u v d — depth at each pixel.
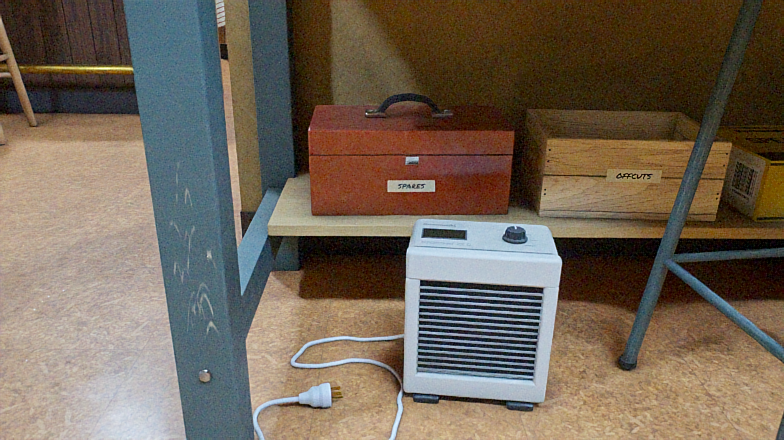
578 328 1.146
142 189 1.792
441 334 0.903
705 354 1.075
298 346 1.081
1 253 1.400
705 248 1.427
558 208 1.077
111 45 2.536
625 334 1.129
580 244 1.419
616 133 1.234
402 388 0.969
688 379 1.010
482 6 1.224
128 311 1.180
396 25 1.235
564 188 1.063
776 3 1.229
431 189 1.066
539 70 1.273
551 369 1.030
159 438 0.871
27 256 1.388
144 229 1.532
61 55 2.548
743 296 1.264
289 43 1.168
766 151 1.082
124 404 0.936
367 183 1.056
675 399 0.964
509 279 0.857
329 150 1.031
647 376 1.016
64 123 2.474
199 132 0.639
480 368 0.929
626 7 1.228
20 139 2.254
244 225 1.390
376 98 1.290
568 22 1.238
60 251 1.413
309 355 1.057
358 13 1.226
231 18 1.226
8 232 1.505
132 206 1.671
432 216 1.080
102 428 0.888
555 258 0.843
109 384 0.979
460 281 0.867
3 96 2.598
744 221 1.078
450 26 1.238
